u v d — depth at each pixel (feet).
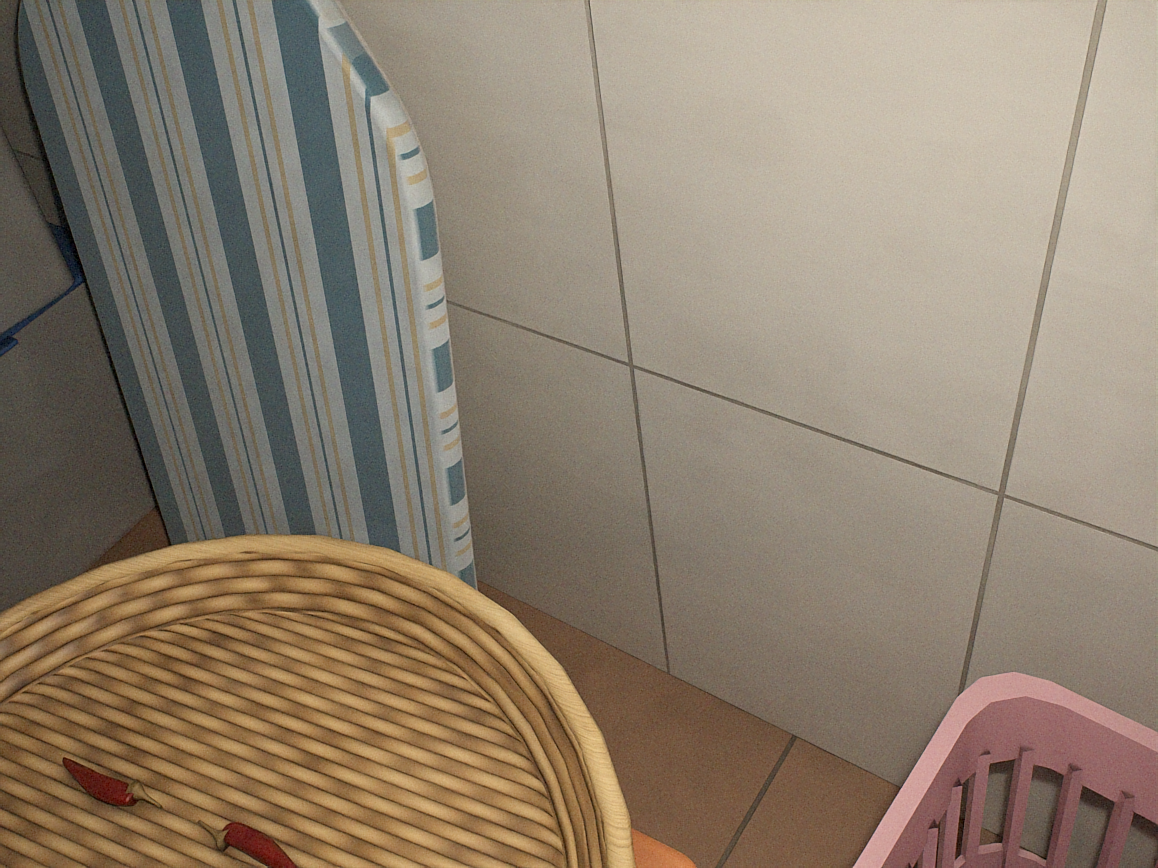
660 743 2.581
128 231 2.338
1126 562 1.653
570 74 1.655
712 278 1.760
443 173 1.970
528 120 1.766
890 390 1.699
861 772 2.471
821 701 2.390
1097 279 1.384
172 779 1.525
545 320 2.077
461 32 1.726
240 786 1.505
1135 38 1.179
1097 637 1.789
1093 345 1.448
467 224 2.024
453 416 2.078
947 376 1.619
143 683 1.643
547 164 1.806
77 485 3.433
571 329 2.049
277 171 1.955
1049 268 1.412
